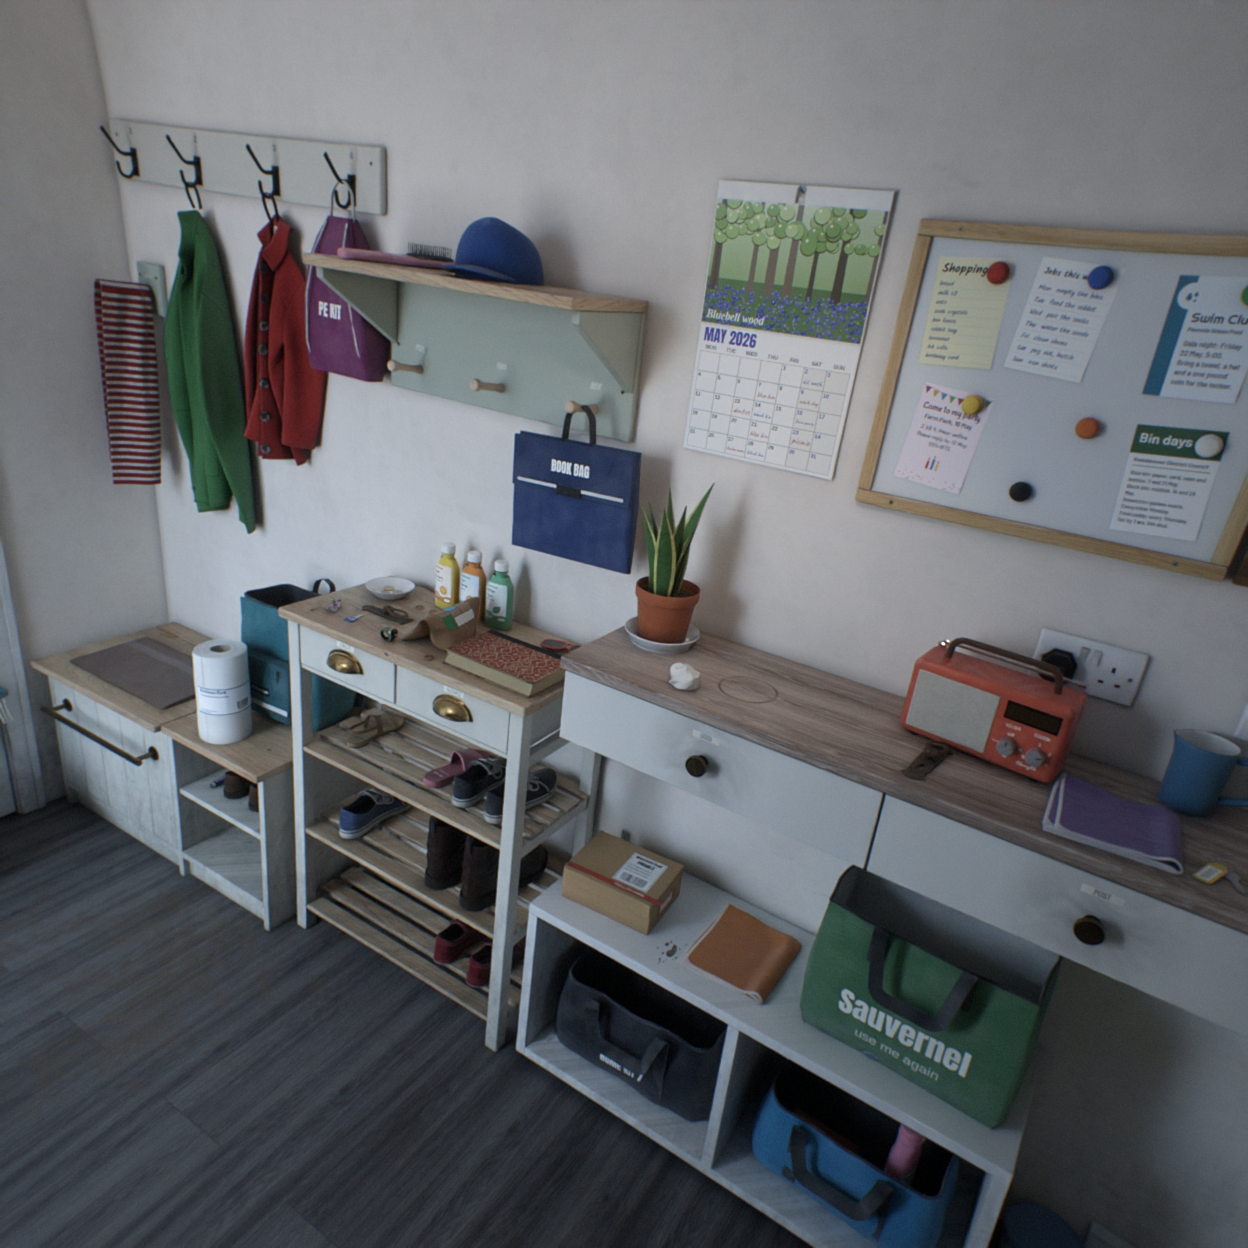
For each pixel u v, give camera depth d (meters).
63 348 2.302
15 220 2.148
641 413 1.695
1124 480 1.299
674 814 1.933
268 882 2.195
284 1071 1.899
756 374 1.549
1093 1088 1.606
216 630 2.654
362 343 1.913
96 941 2.172
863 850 1.365
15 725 2.476
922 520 1.476
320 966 2.165
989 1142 1.439
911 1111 1.472
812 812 1.393
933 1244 1.593
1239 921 1.116
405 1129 1.808
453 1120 1.836
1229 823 1.308
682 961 1.702
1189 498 1.265
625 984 2.077
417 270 1.621
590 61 1.559
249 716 2.187
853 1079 1.515
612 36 1.527
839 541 1.559
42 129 2.148
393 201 1.864
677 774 1.514
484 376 1.846
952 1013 1.386
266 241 2.028
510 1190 1.718
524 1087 1.921
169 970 2.112
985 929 1.540
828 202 1.409
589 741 1.599
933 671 1.389
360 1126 1.804
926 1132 1.455
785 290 1.482
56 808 2.610
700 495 1.677
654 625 1.624
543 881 2.062
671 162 1.532
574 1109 1.887
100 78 2.215
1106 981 1.538
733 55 1.433
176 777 2.282
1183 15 1.156
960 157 1.308
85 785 2.552
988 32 1.254
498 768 1.968
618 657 1.596
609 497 1.676
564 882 1.826
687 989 1.650
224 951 2.180
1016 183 1.281
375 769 2.005
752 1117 1.858
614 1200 1.723
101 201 2.279
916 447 1.434
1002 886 1.265
